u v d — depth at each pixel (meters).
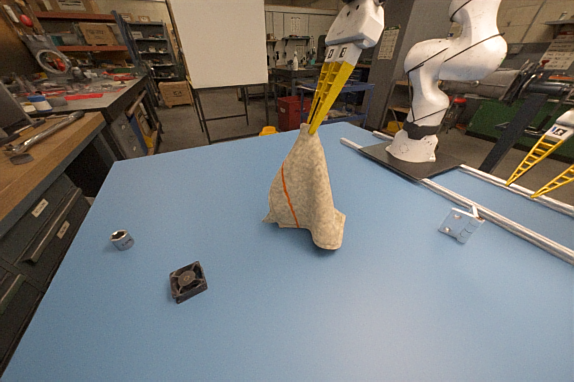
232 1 1.876
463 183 0.677
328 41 0.321
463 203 0.575
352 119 2.255
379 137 1.034
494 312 0.346
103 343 0.316
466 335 0.319
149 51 6.295
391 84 2.817
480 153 2.610
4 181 0.504
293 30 5.189
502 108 2.693
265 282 0.396
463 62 0.550
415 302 0.361
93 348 0.311
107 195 0.646
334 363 0.292
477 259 0.433
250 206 0.591
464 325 0.330
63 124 0.856
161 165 0.813
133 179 0.726
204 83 2.136
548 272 0.406
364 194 0.632
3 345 0.436
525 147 2.623
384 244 0.469
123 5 5.572
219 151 0.920
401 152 0.767
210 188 0.671
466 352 0.301
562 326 0.327
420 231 0.501
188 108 4.920
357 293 0.376
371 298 0.368
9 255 0.500
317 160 0.376
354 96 4.814
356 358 0.297
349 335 0.321
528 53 2.707
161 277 0.407
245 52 2.149
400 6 2.419
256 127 3.621
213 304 0.363
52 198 0.683
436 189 0.633
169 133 3.412
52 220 0.641
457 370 0.284
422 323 0.333
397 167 0.722
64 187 0.753
